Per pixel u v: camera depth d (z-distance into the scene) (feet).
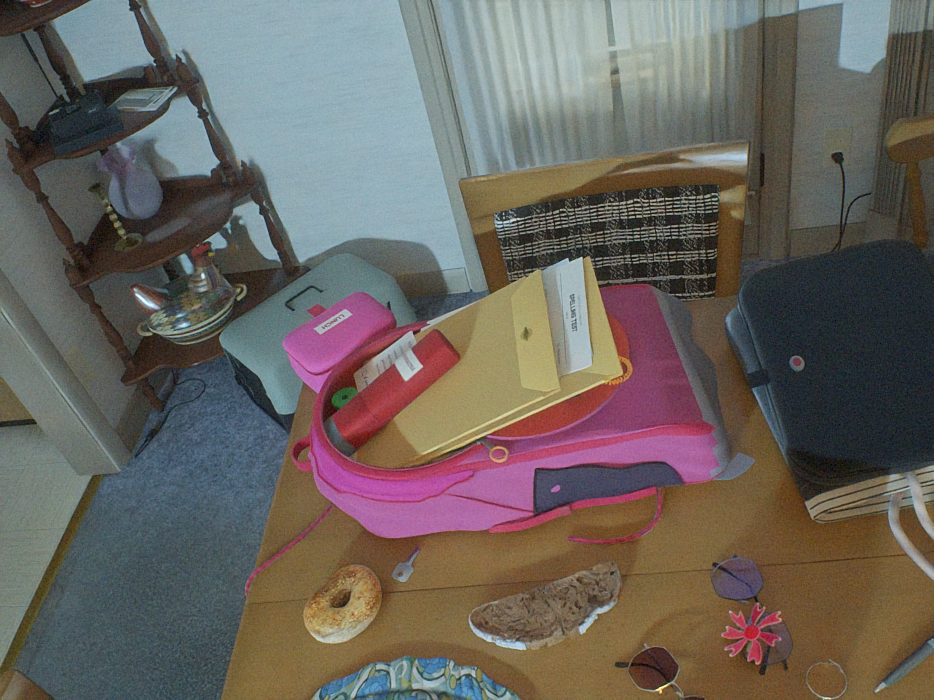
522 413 3.456
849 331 3.462
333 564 3.636
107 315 7.946
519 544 3.516
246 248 8.684
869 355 3.364
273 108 7.596
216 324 7.980
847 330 3.468
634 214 4.866
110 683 6.311
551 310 3.744
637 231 4.904
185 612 6.628
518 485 3.505
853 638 2.968
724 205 4.765
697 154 4.682
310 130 7.710
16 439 8.529
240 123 7.726
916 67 6.552
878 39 6.726
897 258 3.613
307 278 7.890
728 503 3.458
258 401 7.984
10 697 3.067
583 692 3.028
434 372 3.753
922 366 3.263
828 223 7.905
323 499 3.905
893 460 3.129
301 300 7.663
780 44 6.775
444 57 7.193
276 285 8.485
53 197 7.355
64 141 6.720
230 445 7.848
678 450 3.456
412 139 7.679
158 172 8.159
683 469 3.482
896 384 3.251
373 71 7.278
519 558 3.469
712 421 3.487
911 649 2.897
